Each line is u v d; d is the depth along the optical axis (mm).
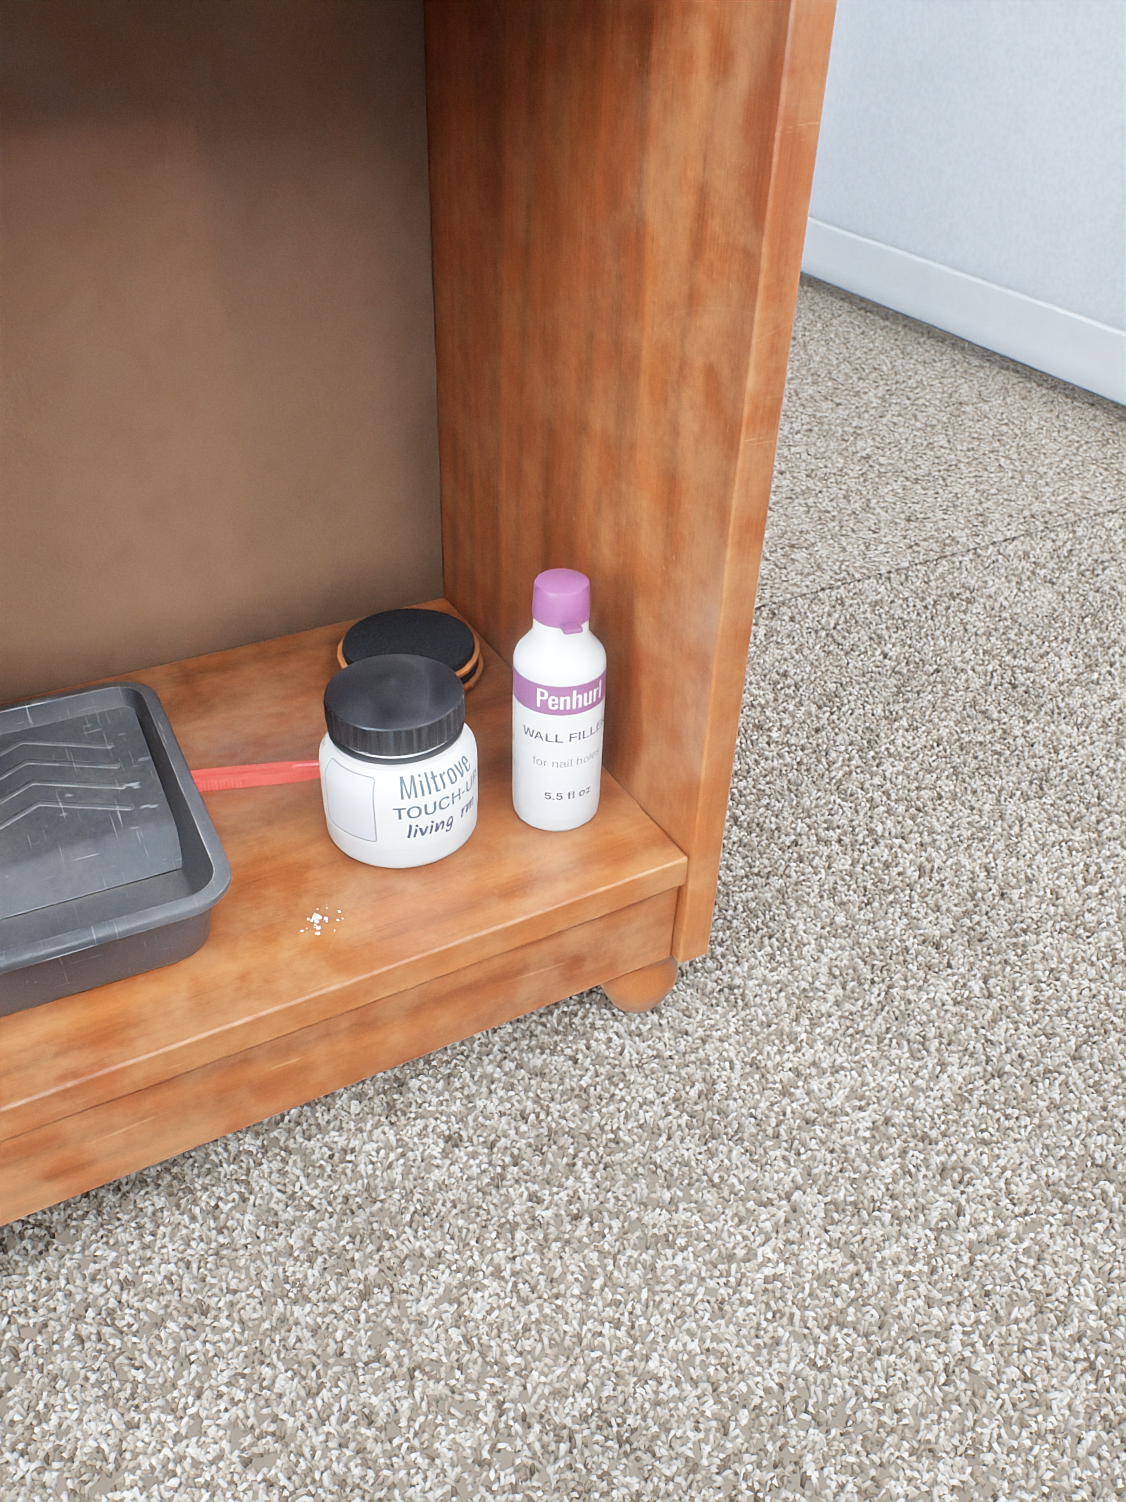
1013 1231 621
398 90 663
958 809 893
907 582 1176
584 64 531
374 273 710
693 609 573
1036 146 1595
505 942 604
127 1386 544
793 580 1165
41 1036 533
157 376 681
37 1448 523
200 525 740
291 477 752
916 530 1261
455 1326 574
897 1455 529
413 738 583
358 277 707
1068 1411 545
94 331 652
